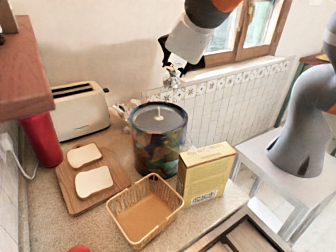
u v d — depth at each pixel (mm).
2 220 412
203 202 602
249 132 2202
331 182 801
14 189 542
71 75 897
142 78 1111
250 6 1282
